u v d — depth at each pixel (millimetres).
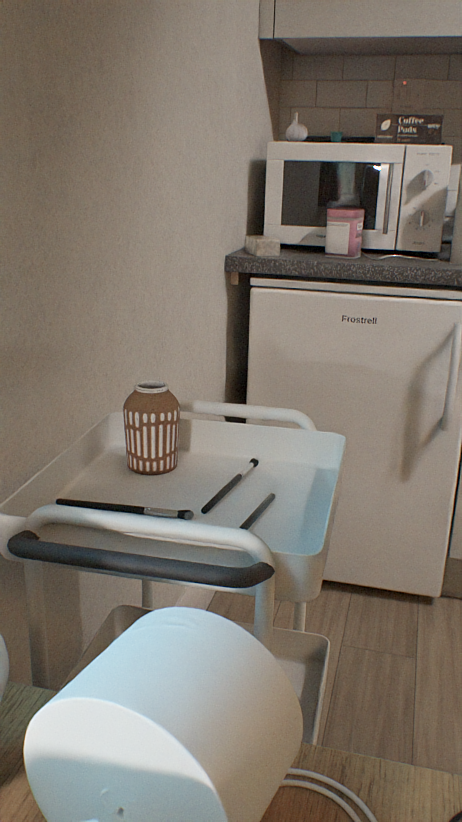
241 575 651
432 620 1967
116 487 958
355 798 492
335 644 1860
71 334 1079
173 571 658
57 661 1152
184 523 710
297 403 1931
